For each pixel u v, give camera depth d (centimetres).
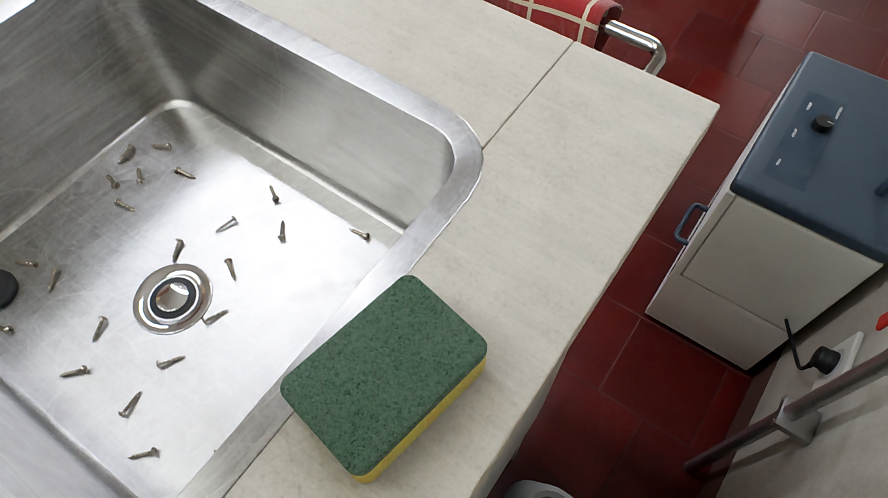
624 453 118.1
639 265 138.4
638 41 48.4
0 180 55.2
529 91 44.5
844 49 170.6
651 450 118.3
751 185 88.3
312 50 46.8
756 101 161.9
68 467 43.3
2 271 55.1
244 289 54.3
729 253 101.1
